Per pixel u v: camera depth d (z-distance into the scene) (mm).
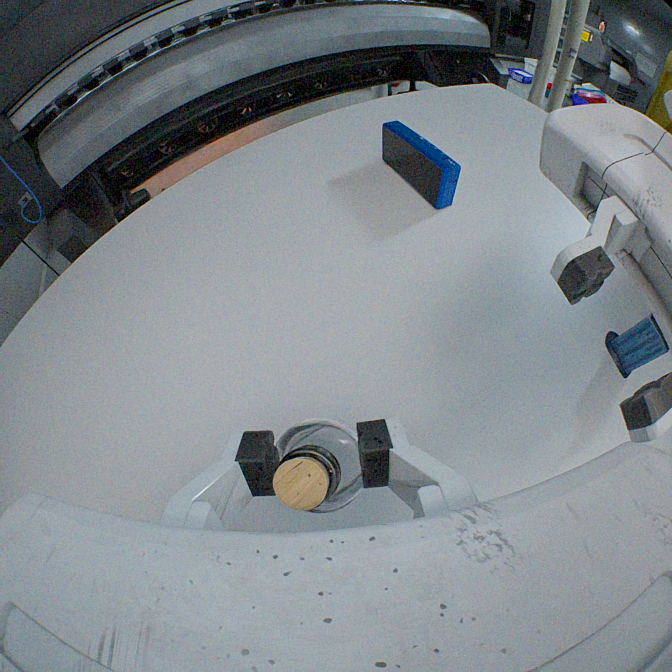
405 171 391
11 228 454
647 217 54
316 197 410
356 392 294
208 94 597
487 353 292
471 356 293
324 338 321
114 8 206
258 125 1953
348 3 515
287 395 301
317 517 251
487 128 471
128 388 325
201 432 295
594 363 267
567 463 232
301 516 252
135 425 305
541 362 279
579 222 351
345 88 1310
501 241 347
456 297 322
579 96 1755
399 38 631
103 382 334
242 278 366
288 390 303
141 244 429
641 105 1984
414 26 596
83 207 725
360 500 253
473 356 293
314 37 559
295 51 581
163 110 556
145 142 1029
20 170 384
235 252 385
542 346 286
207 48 476
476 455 255
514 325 300
